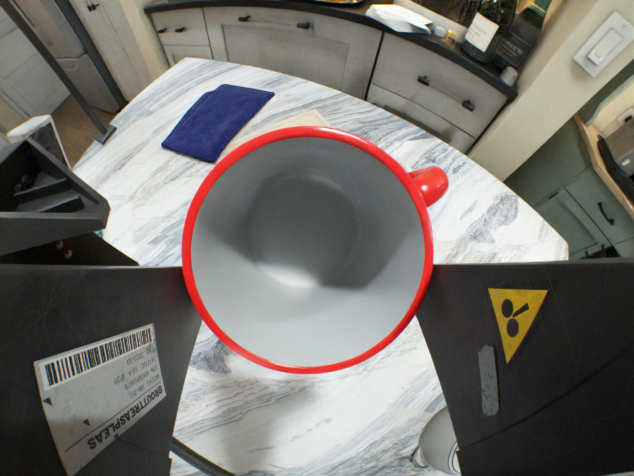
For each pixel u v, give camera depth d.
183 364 0.064
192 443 0.264
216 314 0.077
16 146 0.051
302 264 0.165
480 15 0.298
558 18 0.207
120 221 0.374
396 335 0.078
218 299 0.084
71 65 0.857
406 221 0.085
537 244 0.429
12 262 0.058
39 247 0.083
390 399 0.316
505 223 0.435
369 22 0.435
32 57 0.930
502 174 0.606
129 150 0.429
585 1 0.131
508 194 0.464
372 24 0.438
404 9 0.433
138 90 1.180
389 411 0.309
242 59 0.748
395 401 0.315
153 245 0.366
